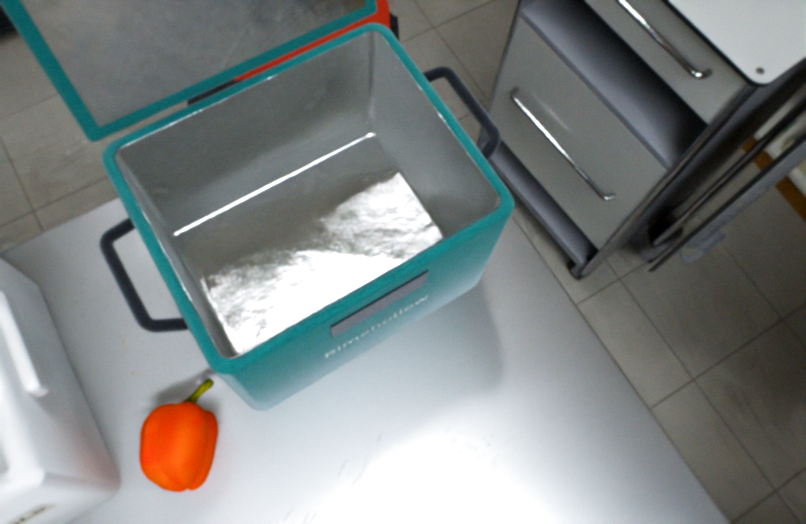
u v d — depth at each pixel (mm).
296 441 712
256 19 607
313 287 761
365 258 777
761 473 1577
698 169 1366
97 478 626
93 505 666
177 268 604
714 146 1221
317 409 725
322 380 737
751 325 1707
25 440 525
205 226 780
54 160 1758
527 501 704
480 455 718
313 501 692
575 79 1242
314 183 808
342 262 774
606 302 1707
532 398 743
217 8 584
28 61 1861
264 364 561
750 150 1190
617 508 707
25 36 522
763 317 1717
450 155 659
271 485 695
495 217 598
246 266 765
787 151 968
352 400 731
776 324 1713
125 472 692
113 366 729
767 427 1617
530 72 1349
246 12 599
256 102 656
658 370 1651
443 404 735
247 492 692
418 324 766
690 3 937
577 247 1629
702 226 1213
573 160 1362
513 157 1708
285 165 789
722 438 1601
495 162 1700
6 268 674
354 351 712
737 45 915
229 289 755
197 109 620
